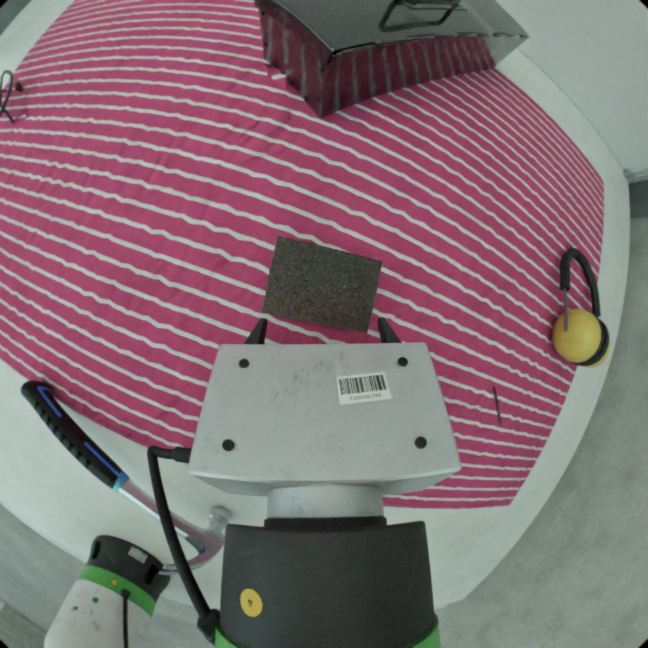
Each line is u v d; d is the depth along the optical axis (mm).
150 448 131
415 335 284
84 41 150
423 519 330
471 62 218
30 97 149
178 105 210
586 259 305
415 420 121
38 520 230
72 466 238
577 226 314
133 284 231
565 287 278
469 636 431
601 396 525
